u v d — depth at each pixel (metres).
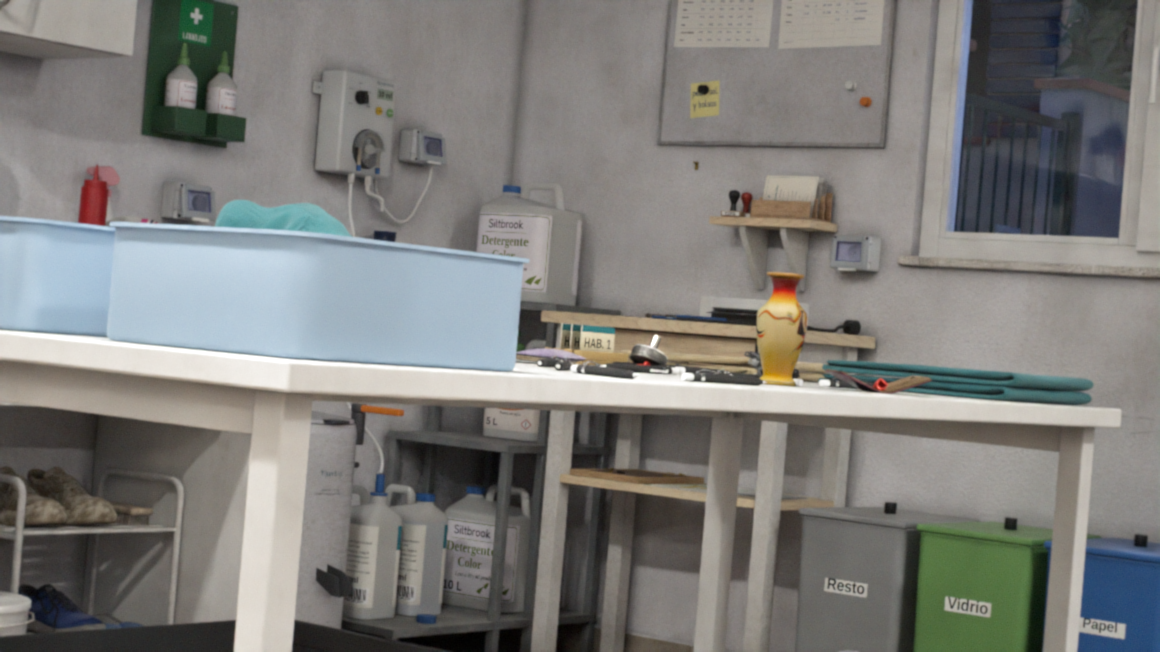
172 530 4.733
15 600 4.179
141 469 4.863
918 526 4.786
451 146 5.848
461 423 5.948
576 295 5.775
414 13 5.704
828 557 4.929
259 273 2.081
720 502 3.796
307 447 2.073
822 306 5.407
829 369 3.045
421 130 5.672
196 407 2.129
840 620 4.903
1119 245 4.970
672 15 5.730
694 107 5.669
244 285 2.093
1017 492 5.054
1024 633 4.637
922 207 5.289
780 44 5.515
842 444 5.260
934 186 5.271
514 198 5.756
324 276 2.070
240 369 2.046
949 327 5.186
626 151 5.810
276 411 2.049
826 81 5.425
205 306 2.125
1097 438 4.939
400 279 2.152
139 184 5.022
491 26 5.944
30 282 2.314
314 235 2.055
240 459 4.669
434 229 5.815
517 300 2.295
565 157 5.937
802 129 5.461
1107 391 4.930
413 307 2.169
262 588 2.048
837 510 4.994
